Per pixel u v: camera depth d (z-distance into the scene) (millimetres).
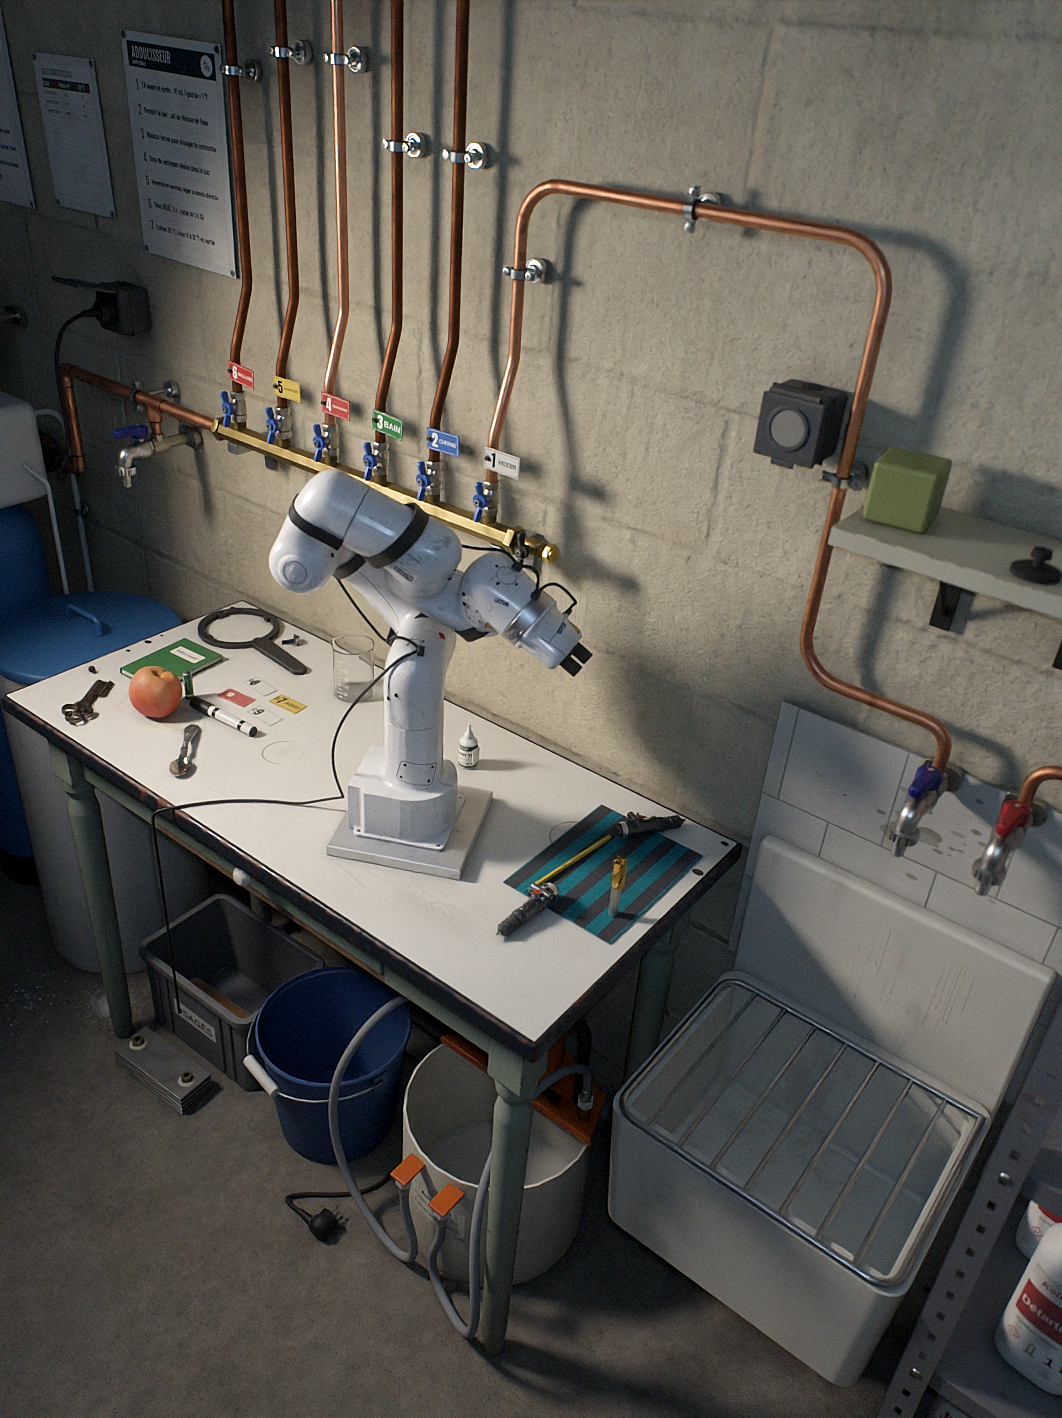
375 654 1970
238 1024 2028
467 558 1742
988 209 1104
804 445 1242
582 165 1357
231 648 1978
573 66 1316
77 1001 2304
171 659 1913
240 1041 2070
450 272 1479
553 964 1376
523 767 1729
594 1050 2022
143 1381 1694
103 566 2440
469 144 1444
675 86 1251
